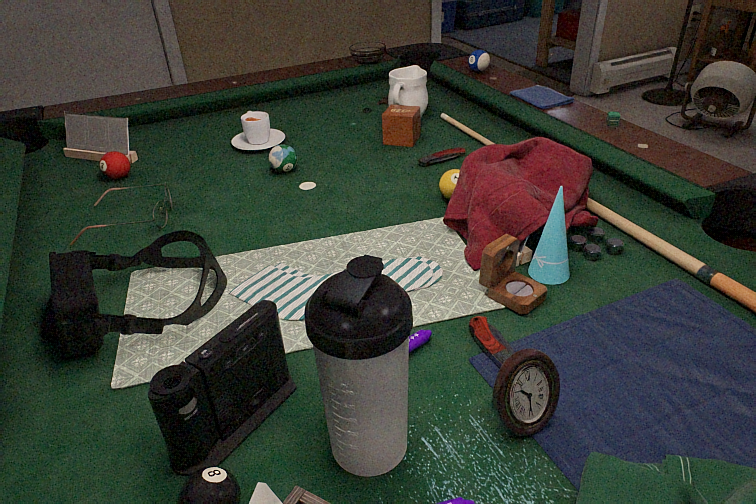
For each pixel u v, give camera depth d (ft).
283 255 3.023
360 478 1.913
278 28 8.767
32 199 3.711
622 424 2.040
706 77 9.750
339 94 5.145
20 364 2.451
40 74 7.818
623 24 11.459
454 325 2.515
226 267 2.956
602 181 3.545
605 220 3.147
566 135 3.809
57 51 7.769
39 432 2.146
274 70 5.359
